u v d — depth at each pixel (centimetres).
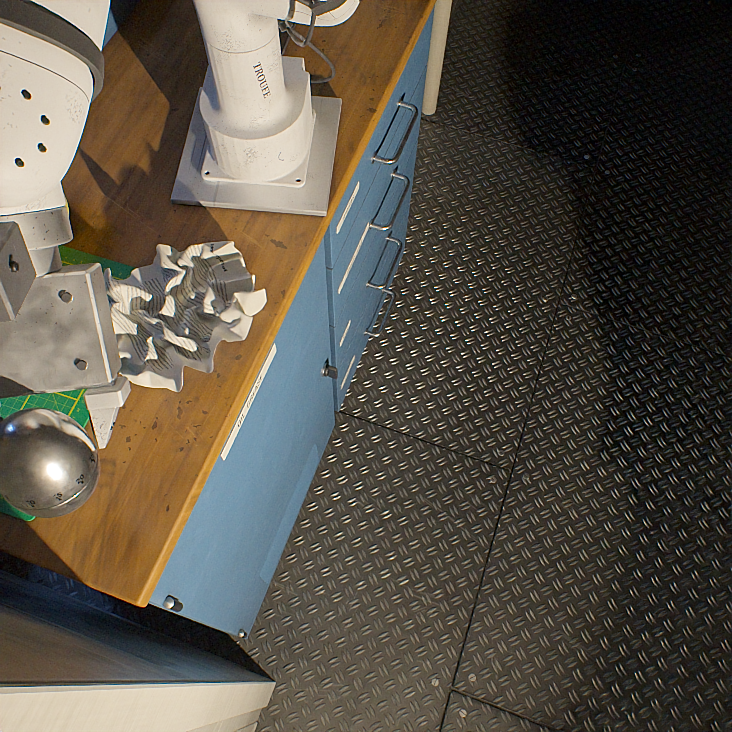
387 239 137.4
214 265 77.3
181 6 97.7
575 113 206.4
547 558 148.8
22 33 30.4
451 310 175.3
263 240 80.5
